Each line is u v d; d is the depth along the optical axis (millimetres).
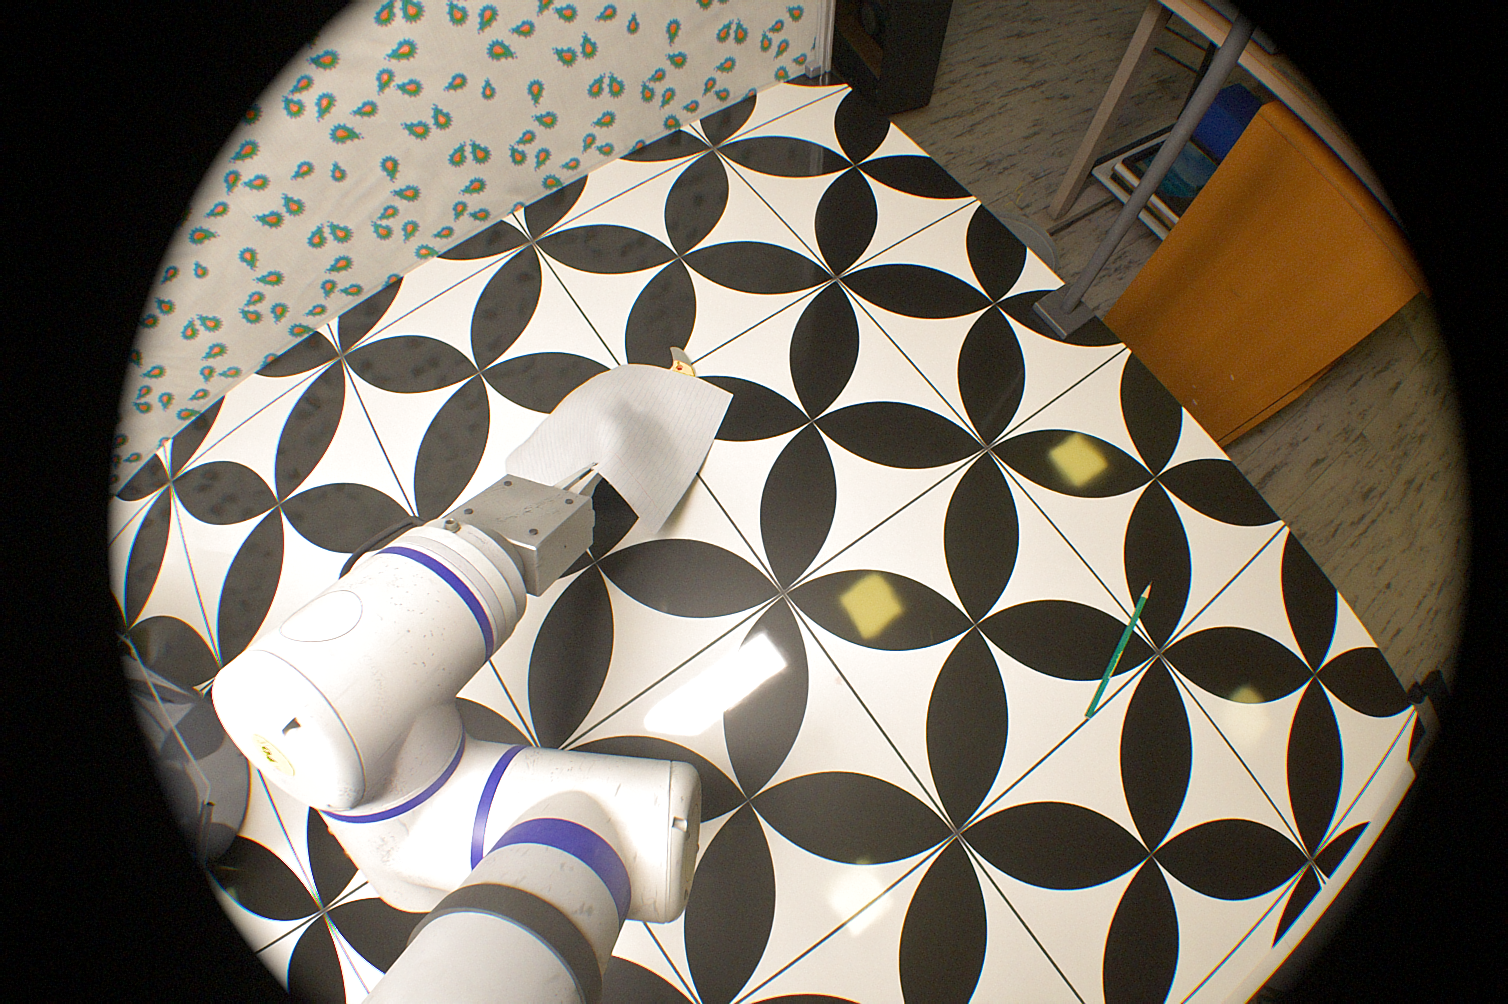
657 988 522
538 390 709
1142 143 1674
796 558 651
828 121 856
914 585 644
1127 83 1312
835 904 549
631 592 637
